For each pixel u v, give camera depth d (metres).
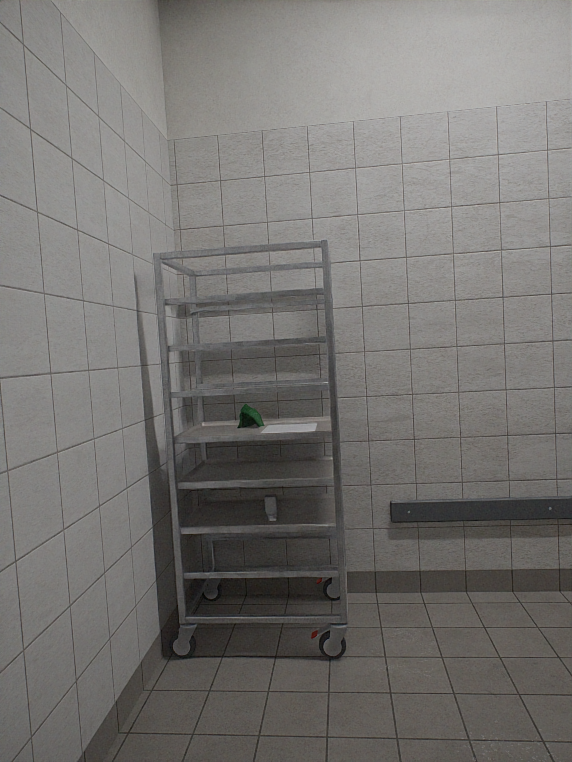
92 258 1.578
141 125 2.047
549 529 2.301
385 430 2.347
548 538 2.304
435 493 2.342
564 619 2.083
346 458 2.372
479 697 1.657
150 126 2.150
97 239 1.618
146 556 1.876
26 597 1.175
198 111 2.342
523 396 2.277
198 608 2.348
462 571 2.351
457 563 2.351
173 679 1.840
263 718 1.618
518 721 1.543
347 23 2.254
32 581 1.200
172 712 1.669
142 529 1.853
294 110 2.300
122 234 1.810
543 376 2.263
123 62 1.898
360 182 2.290
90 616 1.456
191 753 1.492
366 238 2.302
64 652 1.317
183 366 2.423
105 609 1.546
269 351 2.378
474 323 2.278
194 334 2.331
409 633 2.046
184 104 2.347
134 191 1.940
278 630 2.124
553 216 2.218
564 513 2.267
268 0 2.281
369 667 1.844
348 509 2.386
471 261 2.263
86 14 1.621
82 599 1.418
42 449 1.267
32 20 1.319
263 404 2.396
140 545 1.828
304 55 2.281
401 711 1.614
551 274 2.234
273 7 2.281
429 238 2.275
